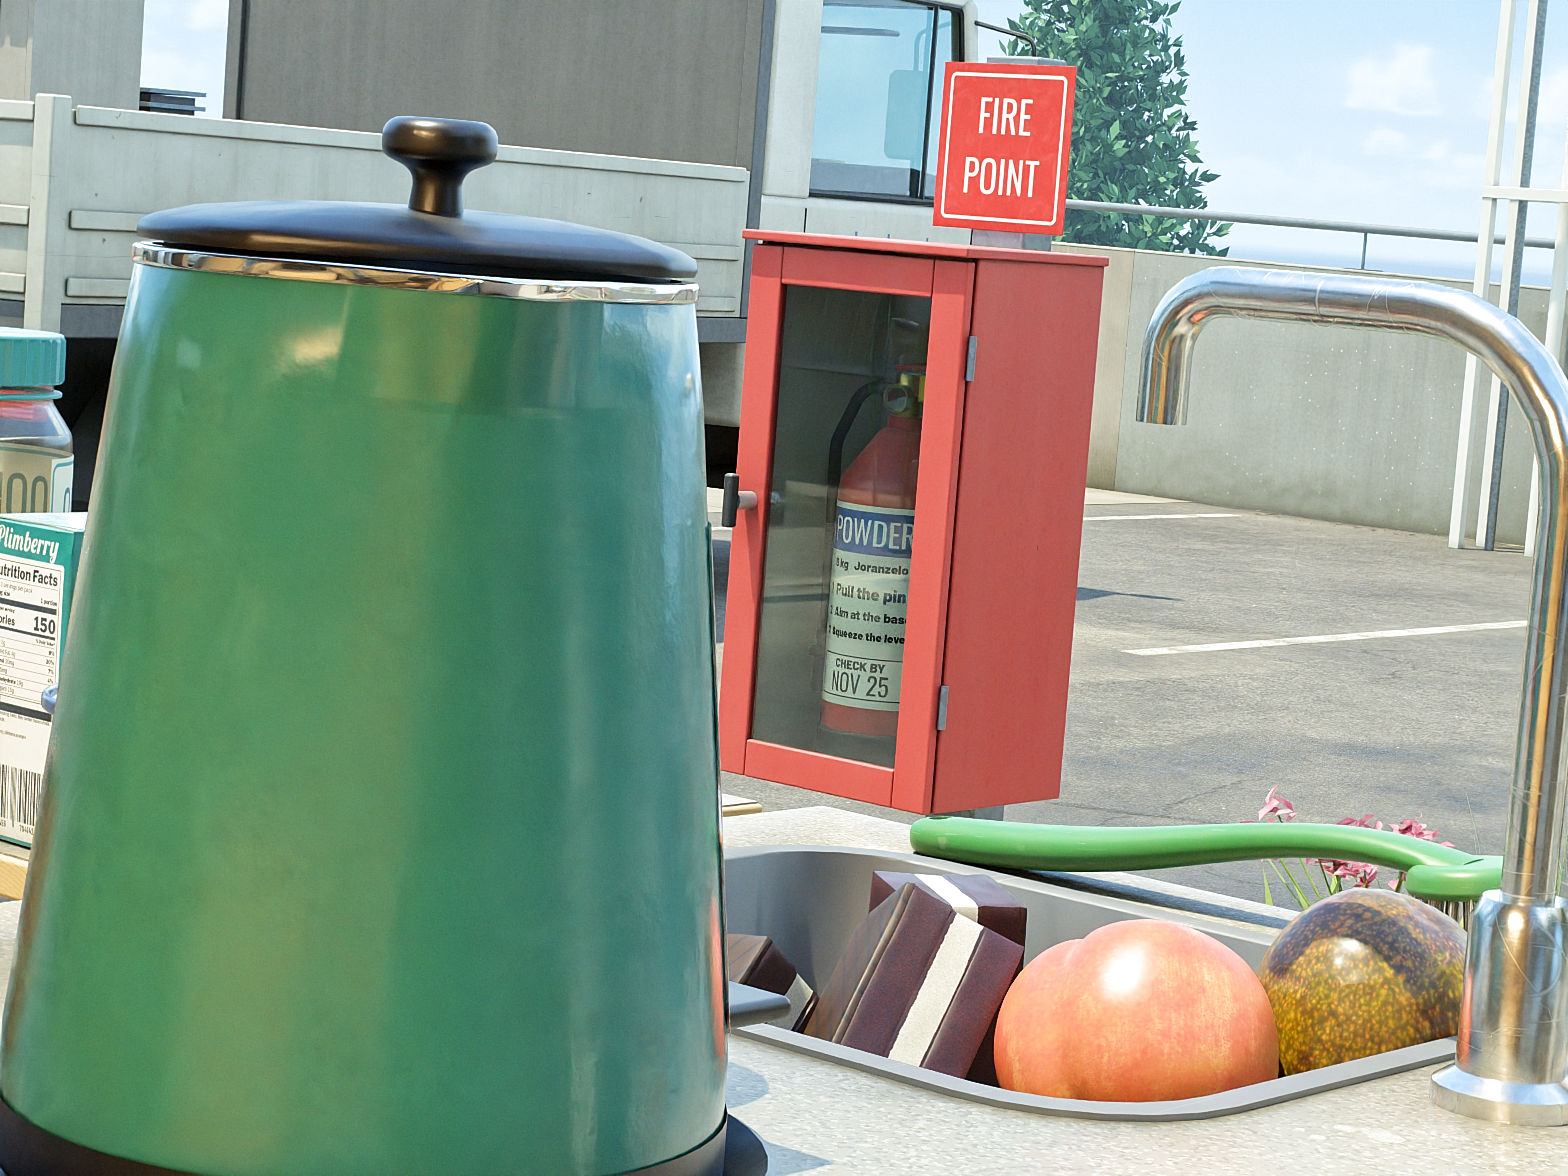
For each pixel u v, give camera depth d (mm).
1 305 8357
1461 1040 962
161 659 698
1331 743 9321
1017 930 1163
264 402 690
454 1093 690
